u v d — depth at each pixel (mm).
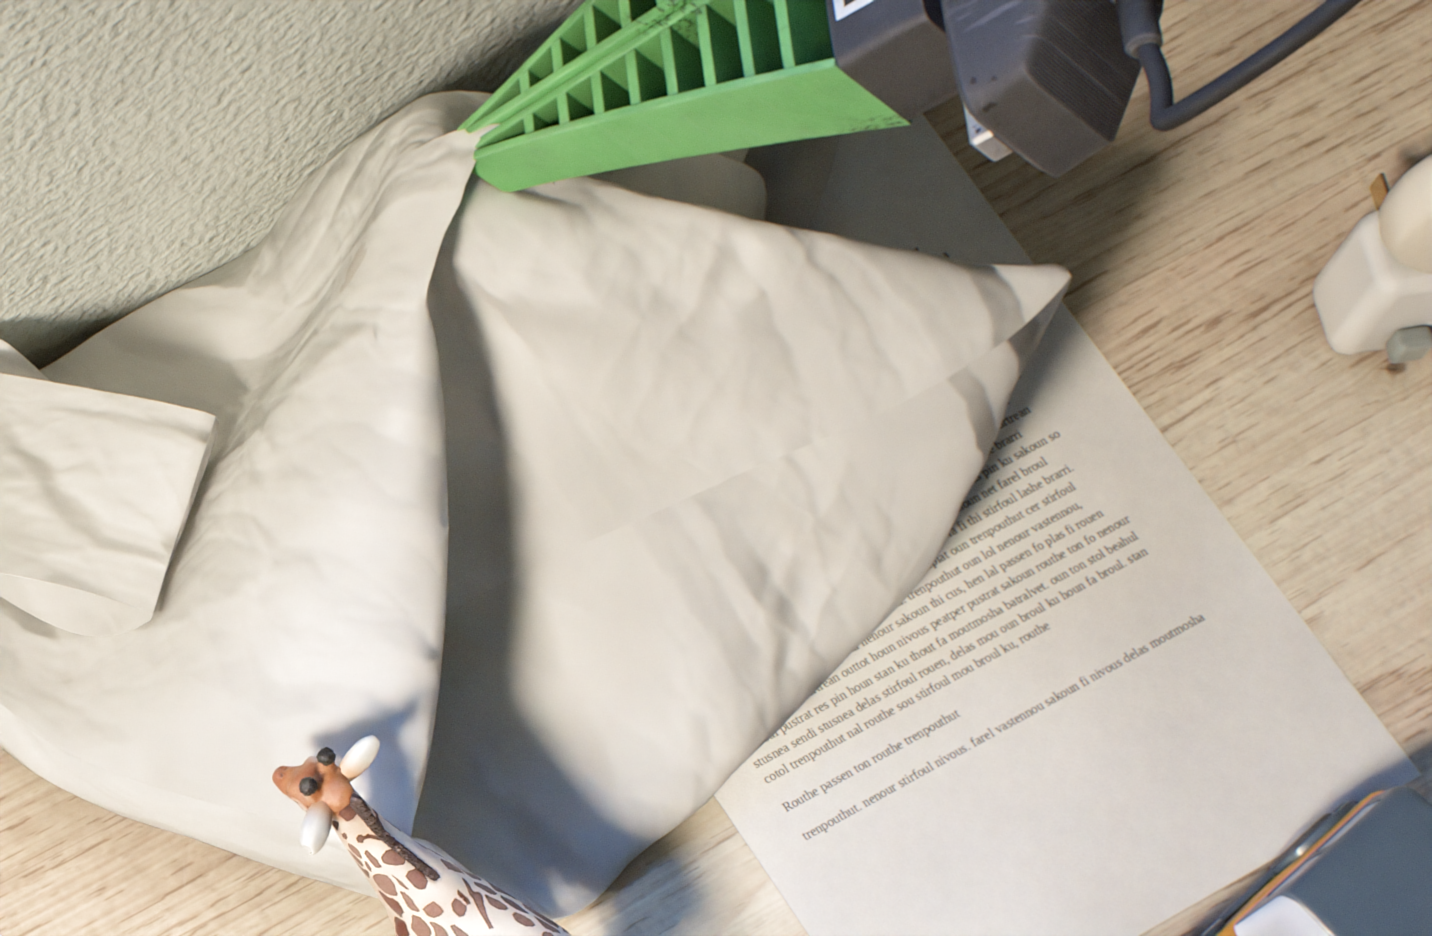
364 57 942
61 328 984
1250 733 958
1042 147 749
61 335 988
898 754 949
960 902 935
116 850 926
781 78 780
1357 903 885
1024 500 979
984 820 944
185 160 937
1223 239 1013
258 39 901
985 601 967
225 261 1004
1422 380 1000
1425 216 932
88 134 895
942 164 1016
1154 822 947
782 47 783
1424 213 932
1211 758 955
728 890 933
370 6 919
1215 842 946
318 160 981
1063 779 950
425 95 982
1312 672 966
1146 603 970
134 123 904
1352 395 997
